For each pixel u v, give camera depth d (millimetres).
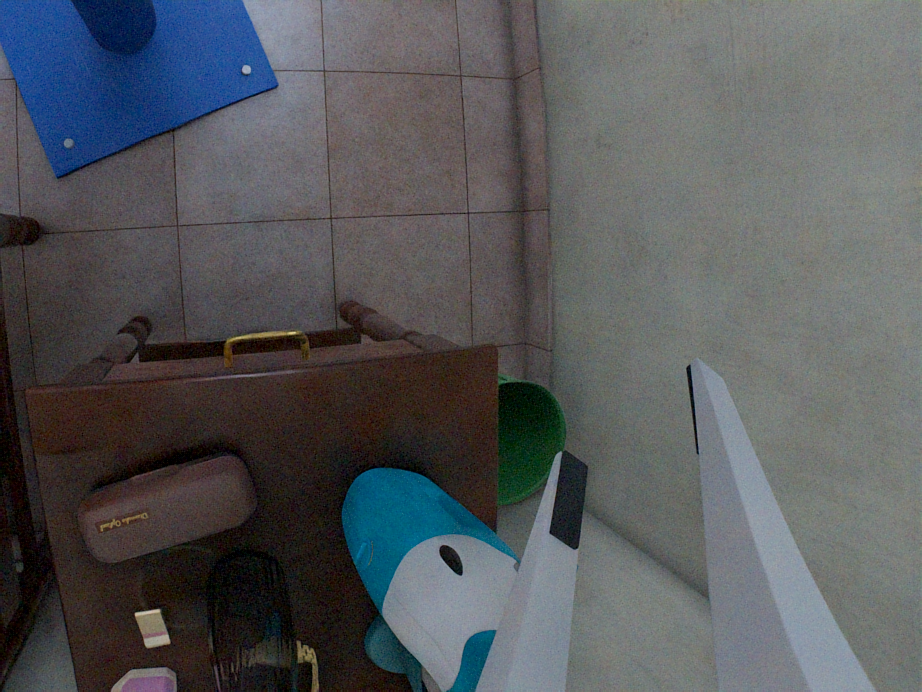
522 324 1258
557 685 113
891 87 489
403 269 1178
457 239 1205
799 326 604
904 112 480
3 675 611
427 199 1183
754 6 625
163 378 500
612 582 815
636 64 853
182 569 507
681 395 806
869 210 517
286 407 524
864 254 525
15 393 996
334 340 965
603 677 623
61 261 1007
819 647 69
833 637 73
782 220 621
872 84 505
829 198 559
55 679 652
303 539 536
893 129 490
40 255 996
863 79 512
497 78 1209
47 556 847
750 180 663
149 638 498
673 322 821
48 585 802
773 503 97
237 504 465
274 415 522
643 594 774
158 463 497
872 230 516
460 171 1198
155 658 504
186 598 509
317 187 1123
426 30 1162
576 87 1020
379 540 424
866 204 520
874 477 522
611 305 972
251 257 1099
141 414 491
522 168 1227
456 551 388
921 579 489
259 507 523
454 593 344
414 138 1168
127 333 829
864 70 511
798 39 575
